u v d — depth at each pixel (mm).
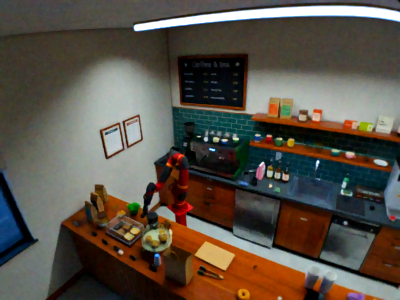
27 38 1940
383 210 2354
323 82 2566
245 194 3050
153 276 1933
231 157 3077
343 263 2666
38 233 2421
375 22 2024
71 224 2591
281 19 2544
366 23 2081
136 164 3503
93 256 2612
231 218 3410
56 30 2089
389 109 2267
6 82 1888
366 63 2236
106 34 2609
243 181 3128
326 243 2706
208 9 1722
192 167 3463
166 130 3955
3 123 1941
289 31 2551
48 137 2318
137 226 2491
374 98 2319
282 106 2814
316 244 2782
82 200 2825
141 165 3603
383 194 2594
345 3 1324
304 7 1481
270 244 3139
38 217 2390
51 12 1160
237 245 3317
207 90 3441
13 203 2226
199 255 2070
